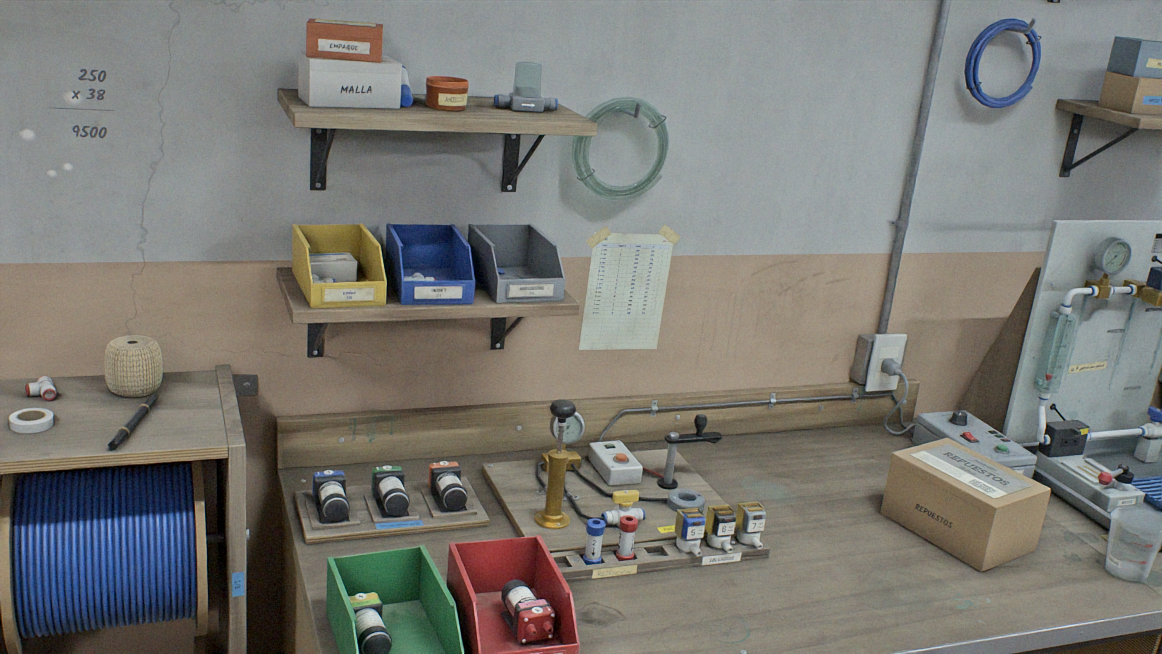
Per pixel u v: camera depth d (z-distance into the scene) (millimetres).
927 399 2269
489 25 1708
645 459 1930
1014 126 2112
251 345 1750
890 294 2122
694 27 1823
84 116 1558
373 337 1815
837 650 1482
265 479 1834
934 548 1763
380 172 1727
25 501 1501
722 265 1995
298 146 1671
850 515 1840
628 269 1931
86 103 1553
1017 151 2134
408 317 1603
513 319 1890
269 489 1843
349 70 1514
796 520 1807
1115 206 2266
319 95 1509
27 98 1526
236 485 1498
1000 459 1956
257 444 1809
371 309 1581
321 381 1810
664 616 1519
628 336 1976
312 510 1660
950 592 1645
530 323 1903
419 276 1674
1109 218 2272
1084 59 2115
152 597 1534
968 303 2220
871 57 1955
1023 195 2175
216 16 1572
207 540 1643
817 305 2096
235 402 1603
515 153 1787
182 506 1554
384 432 1846
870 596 1614
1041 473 1997
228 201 1663
